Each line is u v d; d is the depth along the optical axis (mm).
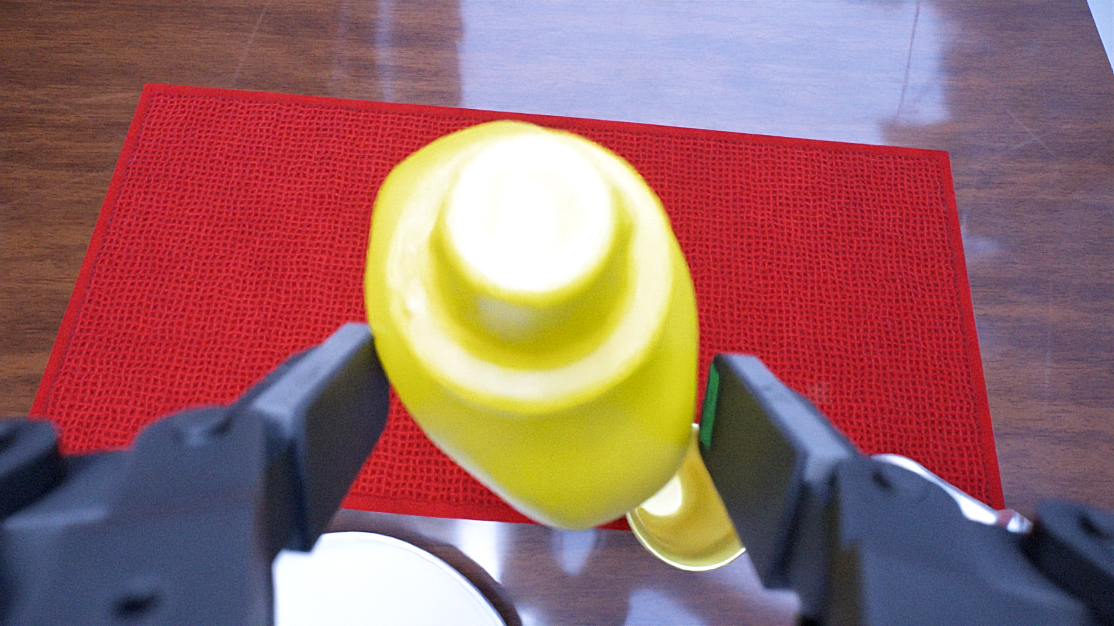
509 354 68
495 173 53
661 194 403
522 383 69
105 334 360
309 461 70
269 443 66
